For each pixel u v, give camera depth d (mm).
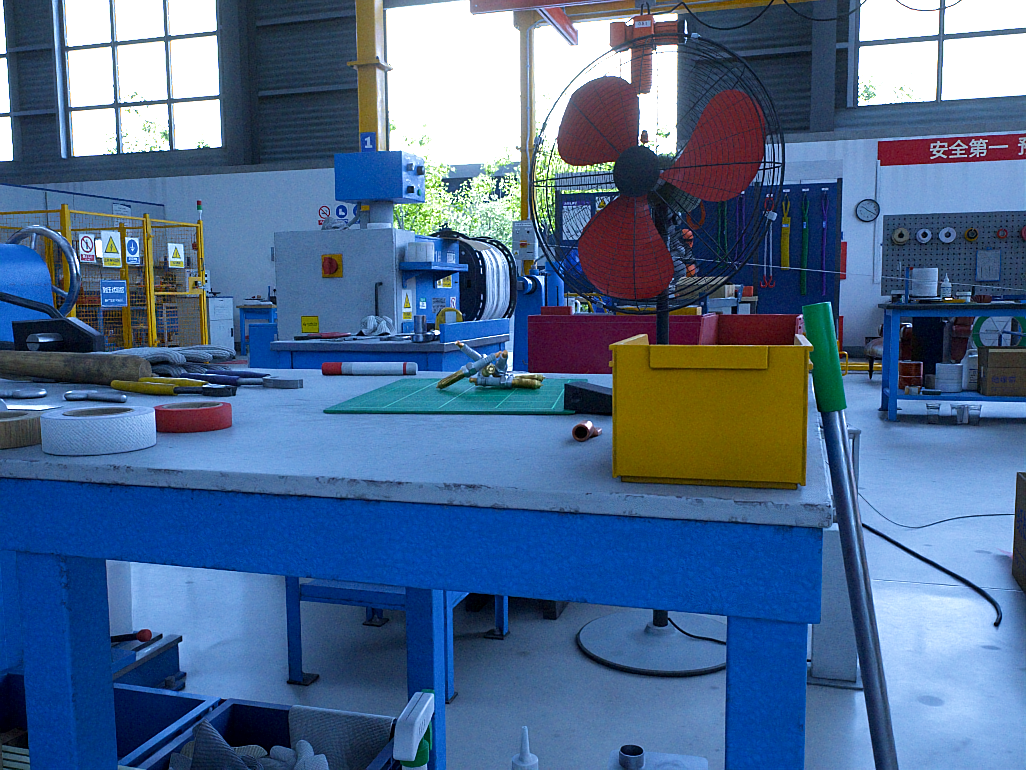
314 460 573
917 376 6623
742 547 459
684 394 481
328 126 15025
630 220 2196
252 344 3392
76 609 606
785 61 12896
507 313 4735
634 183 2119
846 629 2102
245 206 14844
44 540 589
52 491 583
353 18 14687
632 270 2199
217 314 12481
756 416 472
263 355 3383
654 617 2357
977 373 6569
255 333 3384
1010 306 6031
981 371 6357
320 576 532
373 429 702
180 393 951
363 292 3196
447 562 508
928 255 6793
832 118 12161
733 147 2001
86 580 614
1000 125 11581
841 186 8849
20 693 1456
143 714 1389
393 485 508
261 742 1335
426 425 721
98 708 627
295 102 15159
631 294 2202
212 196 15003
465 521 502
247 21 15031
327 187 14386
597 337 3205
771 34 12908
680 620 2479
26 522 592
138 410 635
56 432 596
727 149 2060
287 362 2063
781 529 453
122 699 1398
